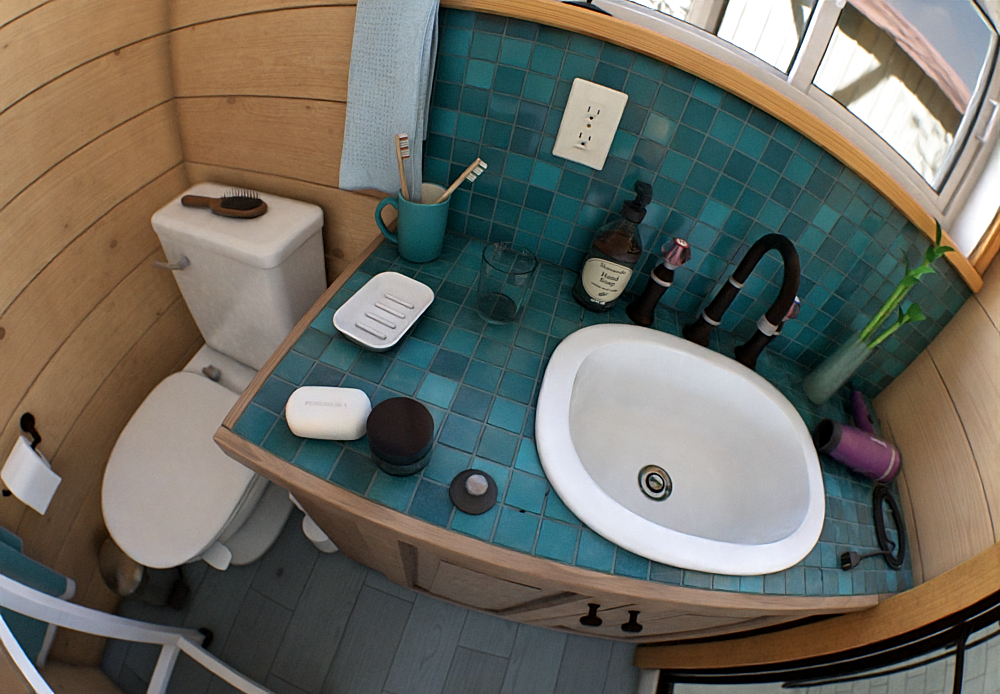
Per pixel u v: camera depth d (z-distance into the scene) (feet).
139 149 1.605
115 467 1.703
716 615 1.424
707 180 1.497
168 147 1.862
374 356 1.421
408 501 1.101
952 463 1.119
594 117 1.428
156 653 1.784
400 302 1.595
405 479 1.142
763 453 1.762
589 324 1.796
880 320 1.438
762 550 1.135
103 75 0.989
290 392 1.237
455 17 1.240
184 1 1.124
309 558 3.012
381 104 1.366
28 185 0.804
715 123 1.305
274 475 1.044
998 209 0.771
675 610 1.456
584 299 1.823
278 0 1.212
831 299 1.658
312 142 1.847
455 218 1.999
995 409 0.869
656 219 1.712
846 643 1.044
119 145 1.415
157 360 2.474
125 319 2.007
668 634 2.216
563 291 1.917
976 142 0.790
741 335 2.024
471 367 1.487
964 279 1.111
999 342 0.900
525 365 1.549
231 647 2.186
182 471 1.895
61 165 1.009
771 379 1.857
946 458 1.180
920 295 1.376
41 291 1.145
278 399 1.207
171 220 1.752
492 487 1.164
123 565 1.703
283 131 1.816
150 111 1.534
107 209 1.537
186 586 2.297
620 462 1.854
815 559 1.158
